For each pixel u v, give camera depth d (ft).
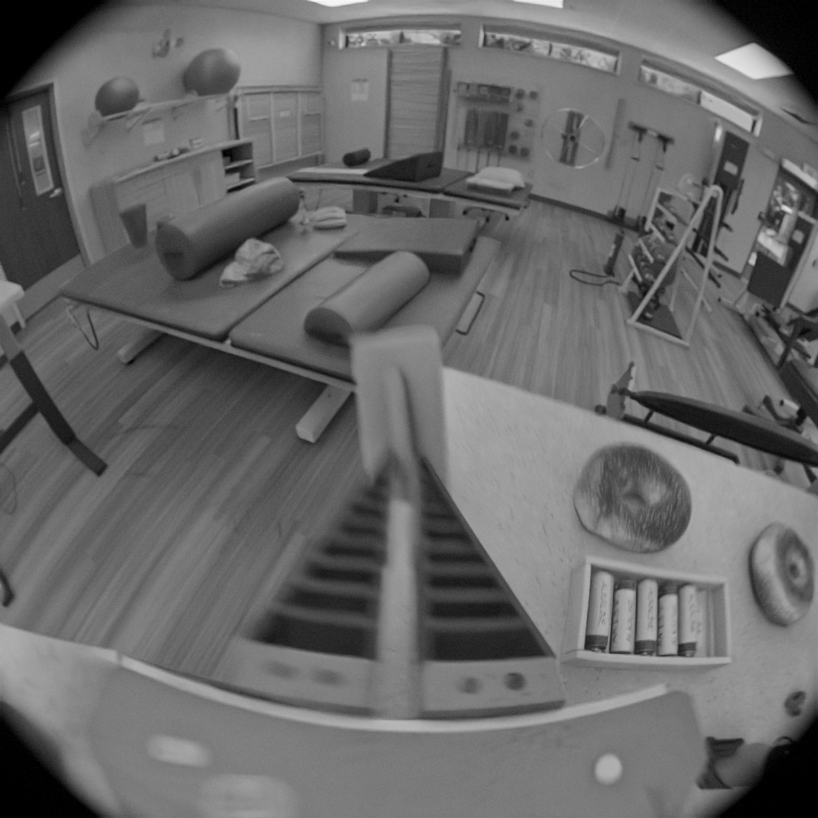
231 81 8.377
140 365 5.582
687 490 0.751
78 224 7.353
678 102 9.443
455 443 0.957
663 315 7.882
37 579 2.667
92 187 7.073
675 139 10.786
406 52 12.170
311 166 17.598
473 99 13.360
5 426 4.216
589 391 5.709
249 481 4.171
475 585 0.331
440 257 4.072
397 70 13.276
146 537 3.453
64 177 6.176
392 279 3.433
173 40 5.880
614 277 9.574
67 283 4.354
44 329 6.552
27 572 2.672
